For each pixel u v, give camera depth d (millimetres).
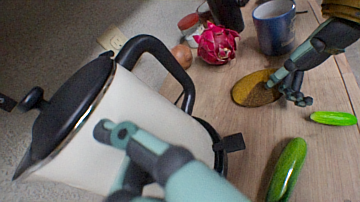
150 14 448
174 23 553
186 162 53
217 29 323
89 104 94
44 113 106
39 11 217
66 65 256
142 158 57
